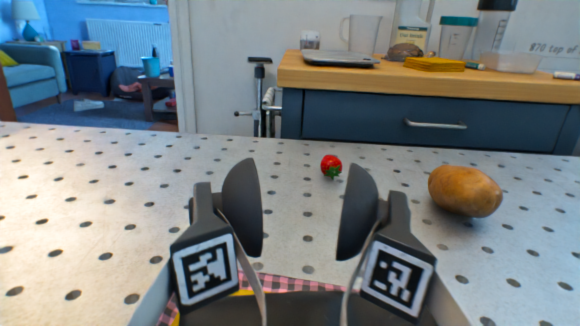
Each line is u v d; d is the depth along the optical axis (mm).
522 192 507
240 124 1252
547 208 465
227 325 220
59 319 261
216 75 1183
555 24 1089
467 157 631
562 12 1075
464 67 860
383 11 1088
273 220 402
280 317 222
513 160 629
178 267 95
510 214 445
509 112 726
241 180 121
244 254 103
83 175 483
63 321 259
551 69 1145
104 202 420
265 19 1107
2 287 287
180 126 1249
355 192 119
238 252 109
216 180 491
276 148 622
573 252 376
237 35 1129
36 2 4121
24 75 2936
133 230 370
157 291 88
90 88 3905
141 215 397
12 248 337
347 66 765
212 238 100
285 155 593
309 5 1087
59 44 4013
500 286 319
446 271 335
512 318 285
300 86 707
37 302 274
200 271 99
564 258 364
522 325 278
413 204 456
